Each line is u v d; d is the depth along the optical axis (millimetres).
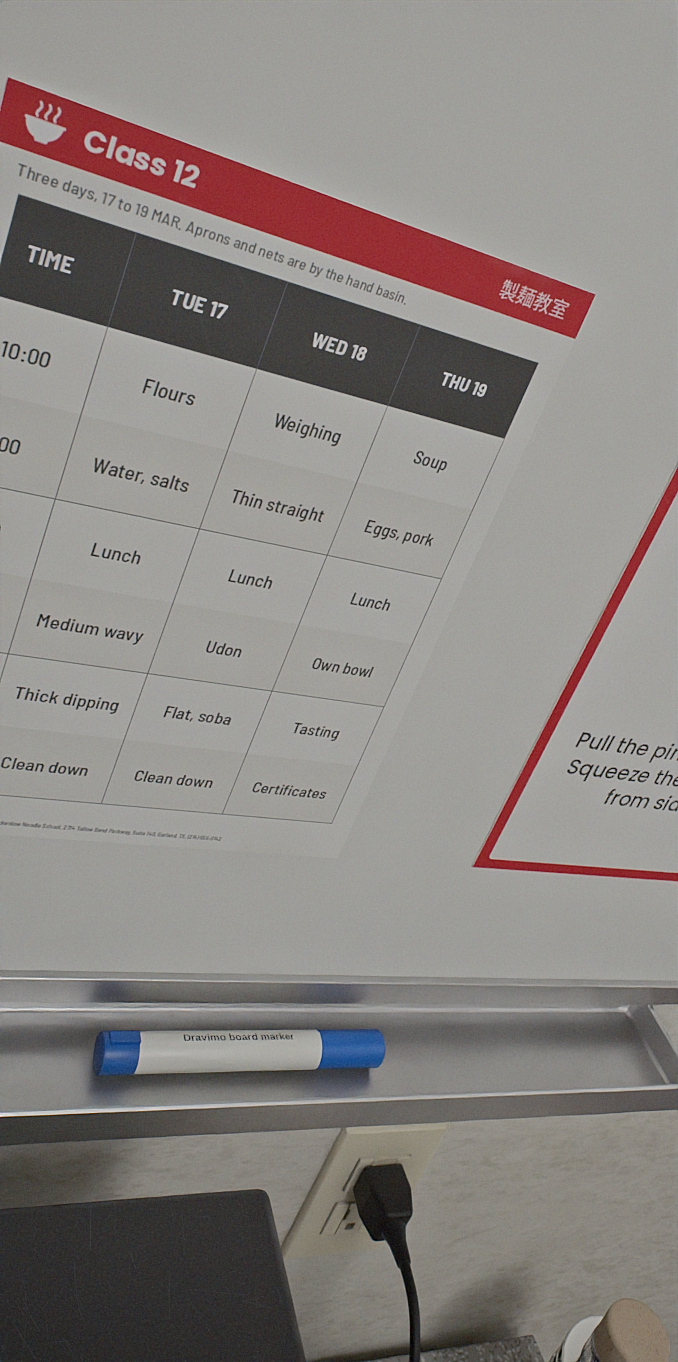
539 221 418
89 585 424
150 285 379
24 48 336
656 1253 869
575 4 384
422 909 575
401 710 505
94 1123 481
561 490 479
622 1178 797
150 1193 628
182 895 516
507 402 448
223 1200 454
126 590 430
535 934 615
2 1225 412
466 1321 819
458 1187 731
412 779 530
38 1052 511
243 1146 636
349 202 390
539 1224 788
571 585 506
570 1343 704
